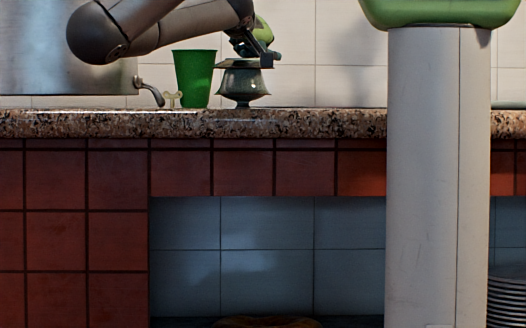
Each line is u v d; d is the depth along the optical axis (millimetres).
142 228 2153
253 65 2153
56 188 2137
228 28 2076
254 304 2744
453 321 1784
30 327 2148
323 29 2719
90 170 2140
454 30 1758
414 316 1793
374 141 2177
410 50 1777
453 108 1764
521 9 2752
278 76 2717
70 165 2137
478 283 1802
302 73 2721
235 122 2105
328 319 2701
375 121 2124
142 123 2093
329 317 2726
